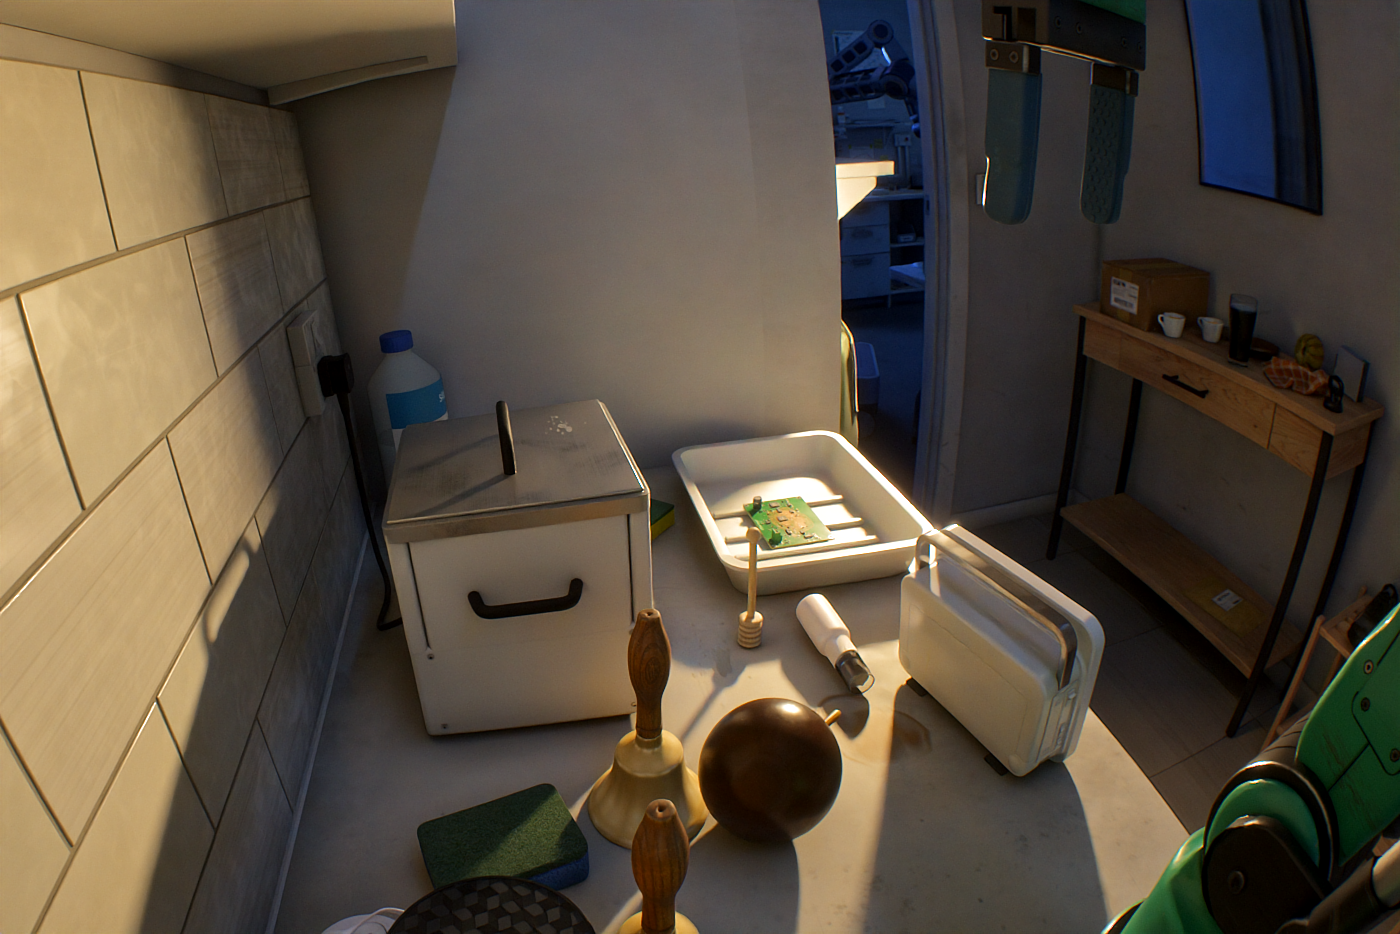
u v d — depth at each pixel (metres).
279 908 0.434
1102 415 1.854
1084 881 0.295
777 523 0.748
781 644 0.587
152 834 0.315
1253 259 1.093
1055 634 0.369
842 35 4.509
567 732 0.549
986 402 1.965
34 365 0.288
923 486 2.121
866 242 4.471
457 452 0.585
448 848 0.428
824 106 0.775
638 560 0.491
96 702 0.294
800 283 0.855
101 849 0.272
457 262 0.879
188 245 0.468
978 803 0.383
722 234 0.843
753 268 0.854
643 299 0.879
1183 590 1.282
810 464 0.857
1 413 0.261
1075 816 0.339
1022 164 0.212
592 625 0.511
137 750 0.319
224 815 0.396
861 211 4.401
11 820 0.223
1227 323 1.237
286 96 0.705
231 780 0.415
